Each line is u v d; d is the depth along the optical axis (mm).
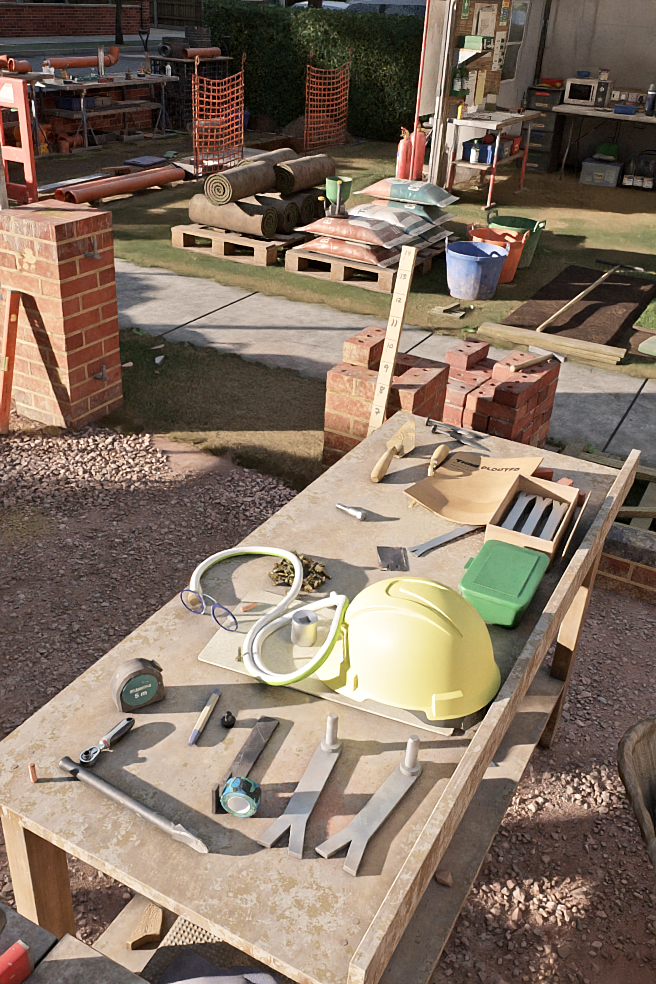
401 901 992
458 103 8320
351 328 5200
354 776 1222
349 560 1679
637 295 6034
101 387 3908
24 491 3390
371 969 939
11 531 3140
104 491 3412
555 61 9986
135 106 10265
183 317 5189
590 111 9279
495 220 6655
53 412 3837
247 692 1353
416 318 5398
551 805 2216
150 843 1109
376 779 1220
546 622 1450
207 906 1039
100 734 1262
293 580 1587
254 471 3631
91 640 2661
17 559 2999
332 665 1382
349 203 8090
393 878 1086
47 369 3745
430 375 3107
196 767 1220
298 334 5059
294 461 3711
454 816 1138
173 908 1049
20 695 2444
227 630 1467
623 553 2961
